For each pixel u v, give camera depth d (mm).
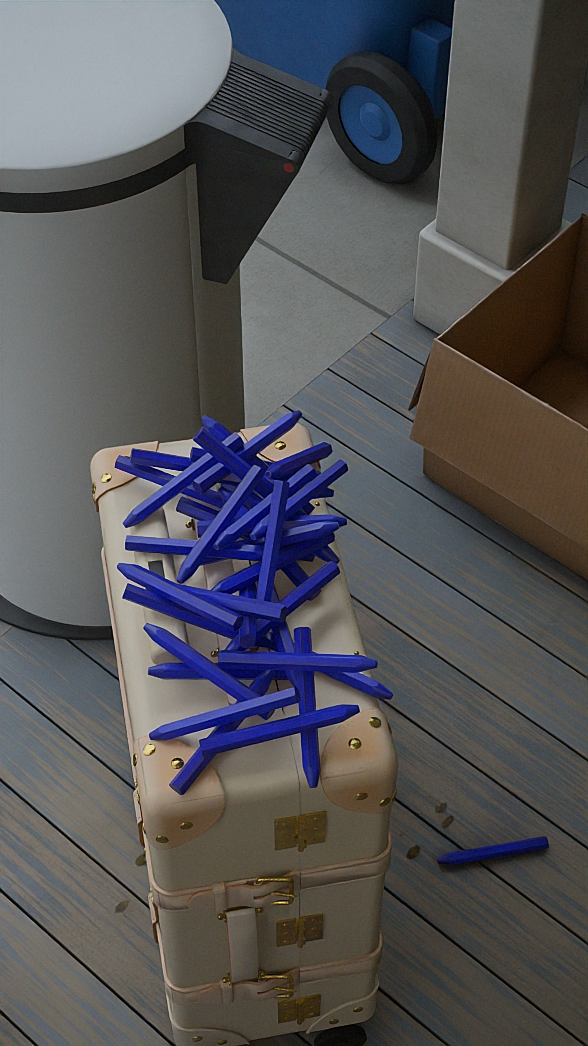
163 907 1340
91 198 1462
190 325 1646
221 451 1345
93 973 1696
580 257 2118
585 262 2117
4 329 1582
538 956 1701
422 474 2114
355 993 1540
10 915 1732
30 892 1748
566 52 1924
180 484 1352
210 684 1286
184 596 1268
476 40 1918
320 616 1326
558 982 1683
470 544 2042
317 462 1437
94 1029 1654
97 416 1670
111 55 1509
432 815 1805
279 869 1326
